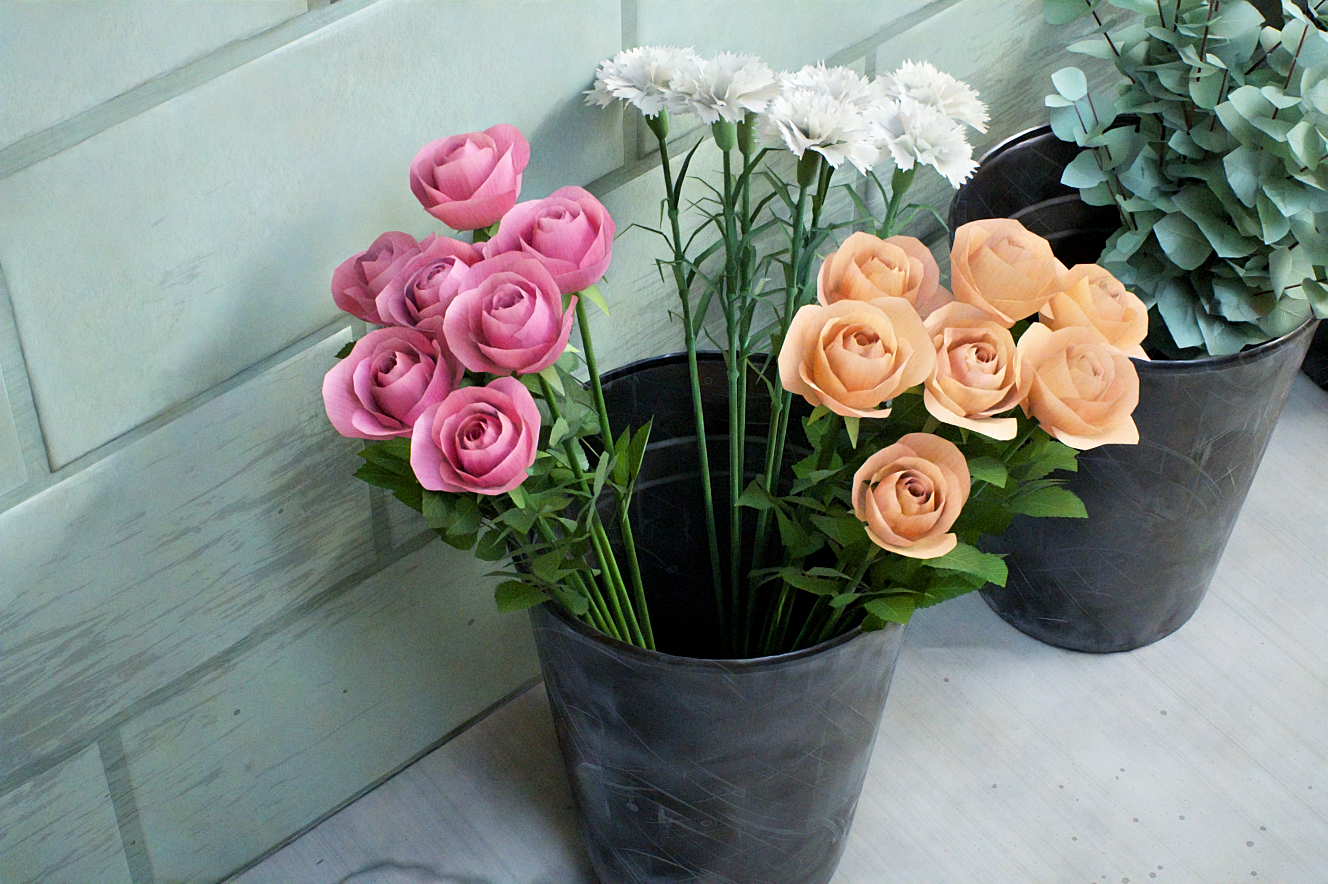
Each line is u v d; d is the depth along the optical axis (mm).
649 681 1341
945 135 1313
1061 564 1653
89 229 1205
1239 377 1504
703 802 1426
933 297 1221
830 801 1473
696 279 1570
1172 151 1519
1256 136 1415
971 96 1370
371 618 1536
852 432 1186
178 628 1415
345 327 1373
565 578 1441
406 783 1642
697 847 1468
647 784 1427
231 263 1282
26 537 1292
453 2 1287
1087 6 1466
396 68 1285
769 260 1330
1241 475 1609
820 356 1149
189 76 1197
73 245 1204
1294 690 1699
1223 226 1480
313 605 1491
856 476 1173
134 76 1173
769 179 1397
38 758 1395
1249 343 1546
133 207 1216
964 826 1617
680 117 1467
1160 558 1639
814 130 1294
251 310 1311
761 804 1432
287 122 1254
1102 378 1215
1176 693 1697
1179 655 1721
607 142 1435
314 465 1417
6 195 1160
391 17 1263
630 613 1417
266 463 1388
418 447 1180
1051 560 1655
